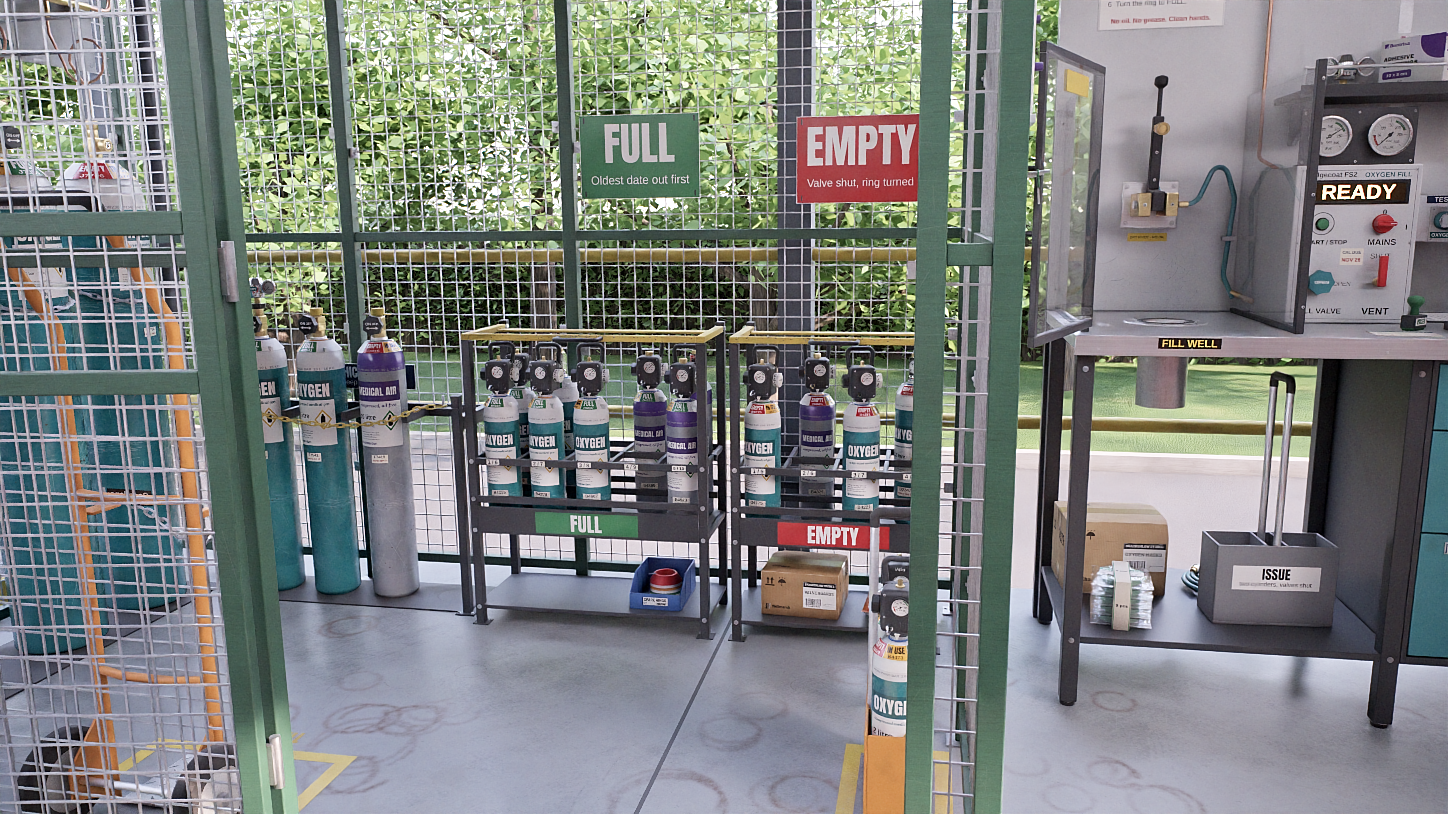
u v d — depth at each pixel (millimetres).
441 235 3226
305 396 3210
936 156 1380
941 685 2659
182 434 1930
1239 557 2538
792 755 2323
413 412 3208
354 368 3349
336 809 2129
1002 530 1454
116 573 3171
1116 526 2746
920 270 1411
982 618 1482
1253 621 2563
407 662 2831
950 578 3120
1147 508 2860
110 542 3154
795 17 3027
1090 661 2791
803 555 3083
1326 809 2091
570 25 3056
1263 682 2656
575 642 2952
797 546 2862
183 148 1513
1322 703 2540
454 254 3242
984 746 1515
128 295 3061
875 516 2047
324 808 2133
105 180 2997
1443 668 2725
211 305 1554
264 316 3273
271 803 1730
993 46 1820
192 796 1909
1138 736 2390
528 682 2702
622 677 2725
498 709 2555
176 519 3269
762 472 2844
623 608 3035
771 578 2955
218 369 1572
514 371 2996
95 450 1609
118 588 3179
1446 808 2090
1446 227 2470
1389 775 2214
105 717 1827
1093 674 2713
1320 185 2469
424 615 3165
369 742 2400
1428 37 2503
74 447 2004
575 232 3143
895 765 1998
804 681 2690
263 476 1688
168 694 2654
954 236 2944
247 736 1680
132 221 1532
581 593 3159
